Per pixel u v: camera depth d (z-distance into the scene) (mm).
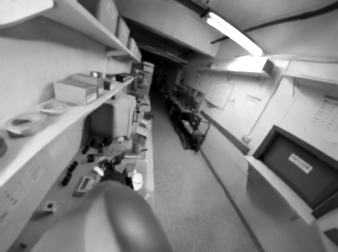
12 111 265
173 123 3722
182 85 5064
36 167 386
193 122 2795
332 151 698
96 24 324
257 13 1447
